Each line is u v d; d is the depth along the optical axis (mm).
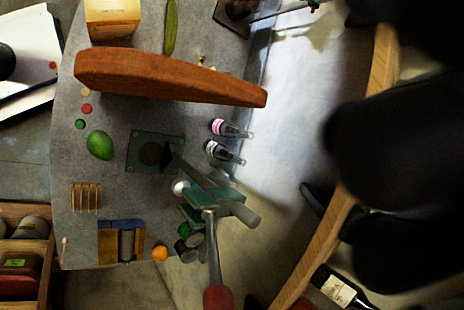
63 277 833
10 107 655
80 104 397
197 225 270
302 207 443
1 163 788
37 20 536
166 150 568
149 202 609
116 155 496
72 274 917
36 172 950
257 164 587
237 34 579
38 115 869
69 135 403
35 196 978
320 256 233
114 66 116
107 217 534
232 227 650
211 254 184
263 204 550
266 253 514
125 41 404
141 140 514
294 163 478
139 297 959
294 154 480
